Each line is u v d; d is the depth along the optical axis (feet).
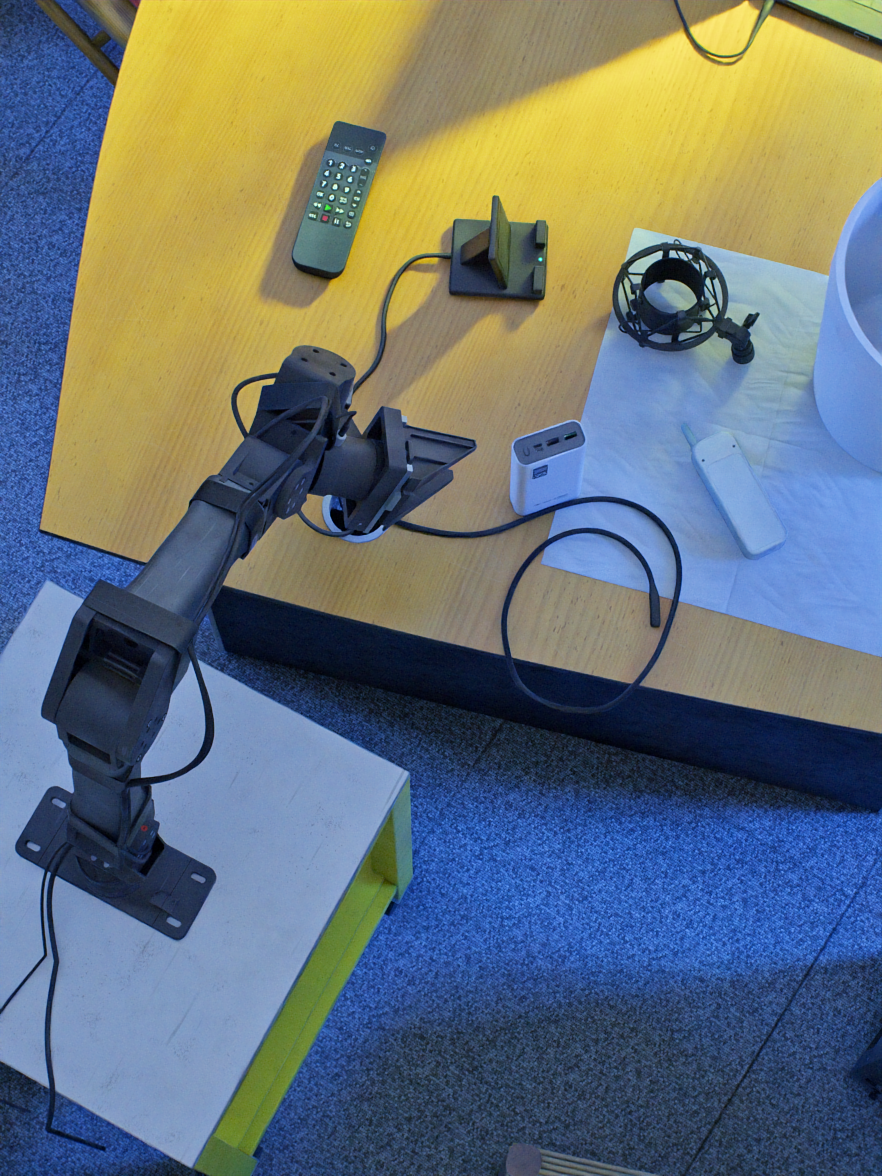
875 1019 9.574
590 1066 9.504
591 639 7.509
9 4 10.864
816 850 9.772
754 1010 9.578
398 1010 9.558
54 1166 9.362
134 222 7.908
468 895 9.698
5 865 7.326
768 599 7.553
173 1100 7.126
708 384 7.765
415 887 9.705
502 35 8.132
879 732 7.434
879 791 9.464
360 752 7.445
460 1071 9.491
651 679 7.474
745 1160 9.405
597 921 9.674
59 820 7.336
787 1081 9.497
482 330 7.812
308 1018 8.876
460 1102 9.456
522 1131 9.426
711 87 8.085
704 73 8.100
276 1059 8.789
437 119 8.035
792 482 7.669
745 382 7.768
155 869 7.296
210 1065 7.157
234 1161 8.212
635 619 7.530
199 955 7.253
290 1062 8.827
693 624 7.528
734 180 7.984
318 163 7.981
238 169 7.970
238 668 9.964
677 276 7.783
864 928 9.681
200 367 7.760
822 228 7.936
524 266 7.838
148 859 7.094
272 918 7.289
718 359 7.791
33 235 10.530
